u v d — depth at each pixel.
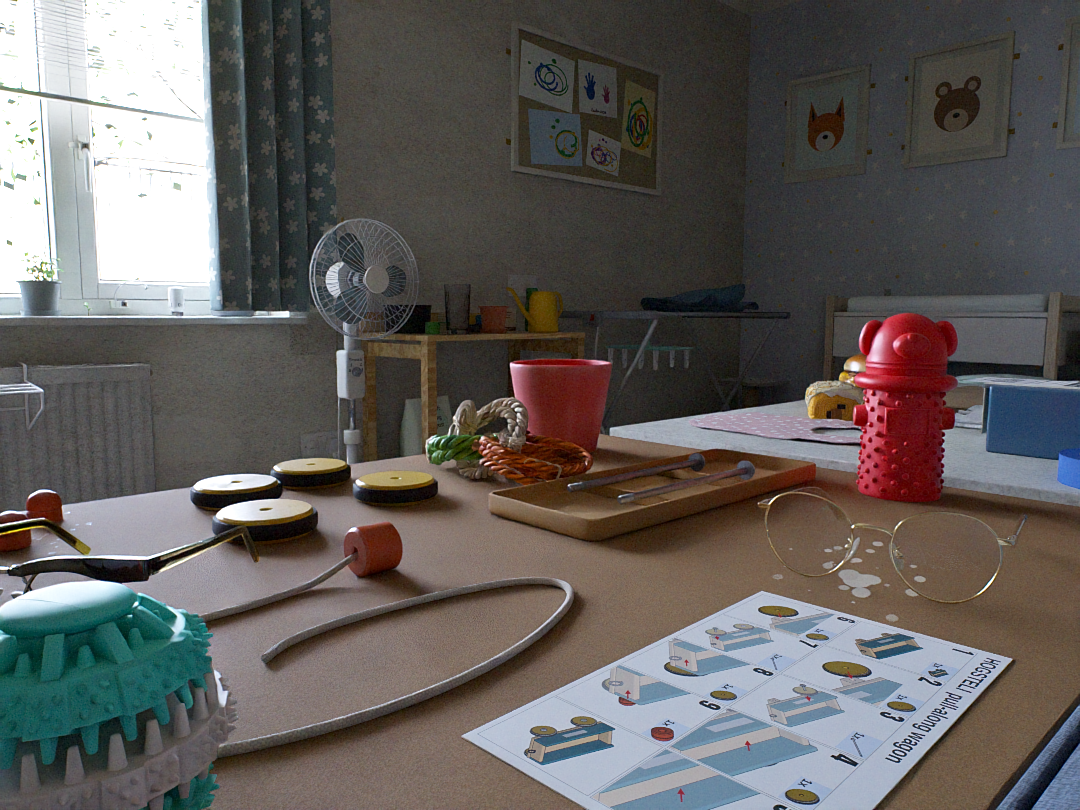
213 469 2.422
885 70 3.672
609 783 0.253
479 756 0.269
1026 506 0.625
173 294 2.295
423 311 2.654
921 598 0.421
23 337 2.054
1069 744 0.209
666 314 2.869
